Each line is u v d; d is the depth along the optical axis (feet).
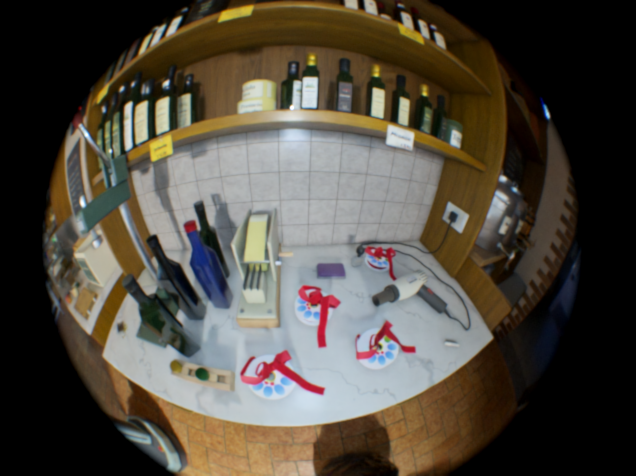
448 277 1.814
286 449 1.441
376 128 0.881
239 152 1.505
